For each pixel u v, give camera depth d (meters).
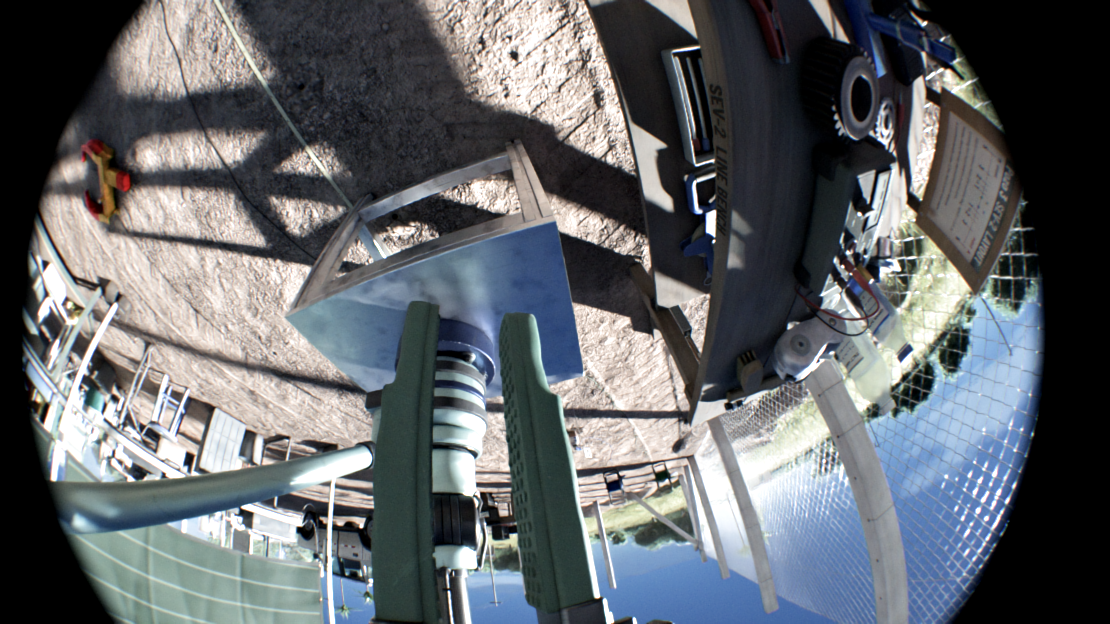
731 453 2.289
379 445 0.064
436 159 0.690
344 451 0.236
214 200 0.536
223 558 0.743
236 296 0.839
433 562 0.053
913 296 1.855
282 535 1.345
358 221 0.635
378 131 0.593
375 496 0.056
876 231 0.182
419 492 0.061
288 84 0.402
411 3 0.352
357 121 0.555
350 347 0.477
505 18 0.428
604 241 0.976
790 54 0.103
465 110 0.602
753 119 0.158
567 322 0.508
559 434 0.082
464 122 0.627
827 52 0.075
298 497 4.262
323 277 0.482
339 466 0.217
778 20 0.077
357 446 0.262
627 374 1.691
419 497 0.060
